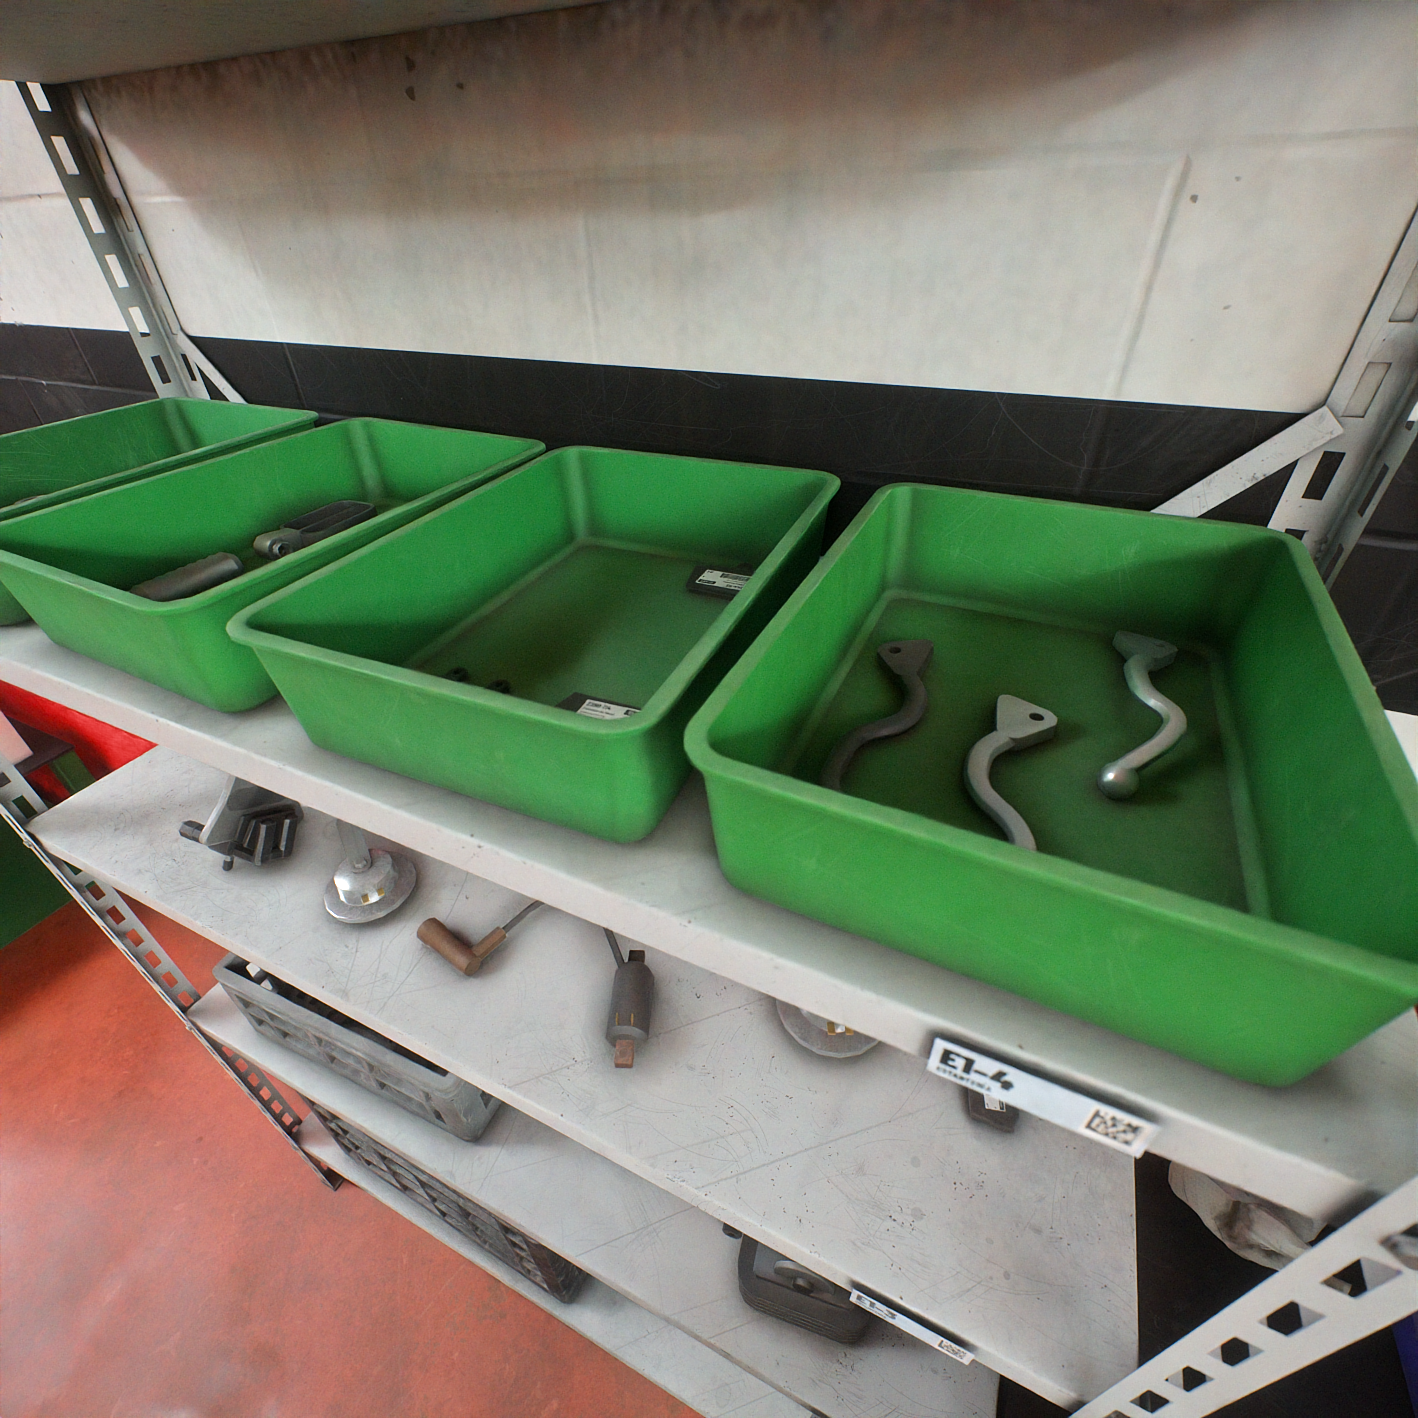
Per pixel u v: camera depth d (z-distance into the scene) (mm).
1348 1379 518
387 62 541
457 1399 1138
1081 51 381
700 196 499
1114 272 425
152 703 449
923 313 480
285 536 597
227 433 781
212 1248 1312
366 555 426
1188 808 346
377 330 685
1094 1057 253
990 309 462
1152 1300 557
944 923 260
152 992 1745
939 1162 499
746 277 515
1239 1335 286
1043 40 384
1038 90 396
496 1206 826
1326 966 190
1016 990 265
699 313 544
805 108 446
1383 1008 198
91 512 522
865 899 273
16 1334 1219
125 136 688
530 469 555
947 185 436
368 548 431
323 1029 852
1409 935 212
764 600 417
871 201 458
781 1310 716
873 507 464
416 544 461
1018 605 502
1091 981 244
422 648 479
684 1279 766
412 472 693
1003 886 235
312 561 439
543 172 536
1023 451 500
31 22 458
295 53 569
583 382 620
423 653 479
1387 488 425
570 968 633
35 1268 1294
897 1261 454
